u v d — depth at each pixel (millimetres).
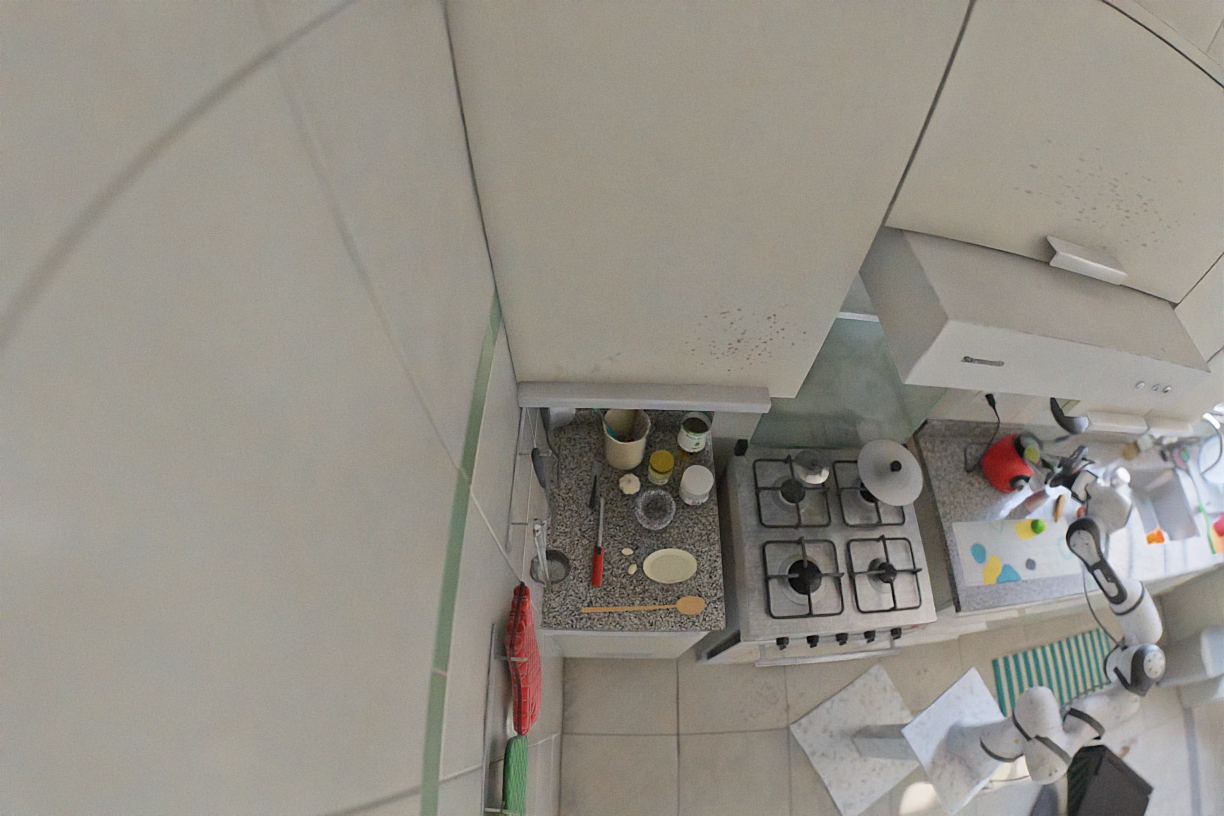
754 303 643
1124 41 242
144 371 122
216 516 160
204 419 153
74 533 95
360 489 288
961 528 1294
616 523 1312
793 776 1696
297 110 183
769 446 1584
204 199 138
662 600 1212
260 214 173
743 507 1368
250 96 147
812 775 1693
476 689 556
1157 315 493
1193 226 387
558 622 1183
